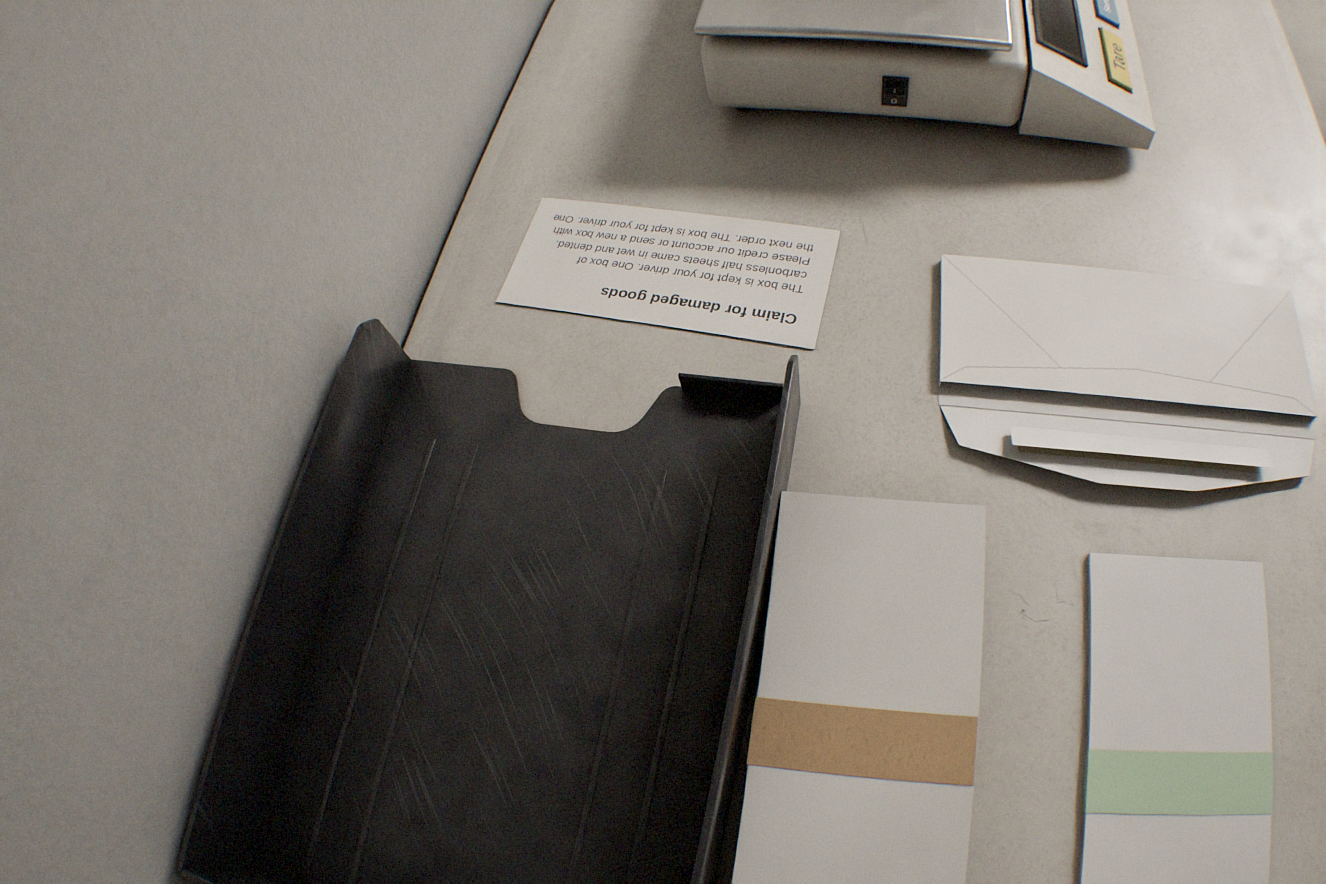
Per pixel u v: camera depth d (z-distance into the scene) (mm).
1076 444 436
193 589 395
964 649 378
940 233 526
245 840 408
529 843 400
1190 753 361
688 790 401
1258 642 377
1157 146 531
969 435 458
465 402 524
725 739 351
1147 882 339
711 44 540
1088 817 359
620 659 436
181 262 364
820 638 393
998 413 464
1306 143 513
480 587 468
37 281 285
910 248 525
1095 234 507
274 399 447
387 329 554
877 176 555
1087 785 366
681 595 447
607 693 430
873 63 518
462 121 610
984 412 466
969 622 383
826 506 421
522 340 543
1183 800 352
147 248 341
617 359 524
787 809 360
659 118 614
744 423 485
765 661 392
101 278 318
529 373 530
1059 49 500
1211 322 458
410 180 554
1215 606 390
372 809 419
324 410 464
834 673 384
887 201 544
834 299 517
